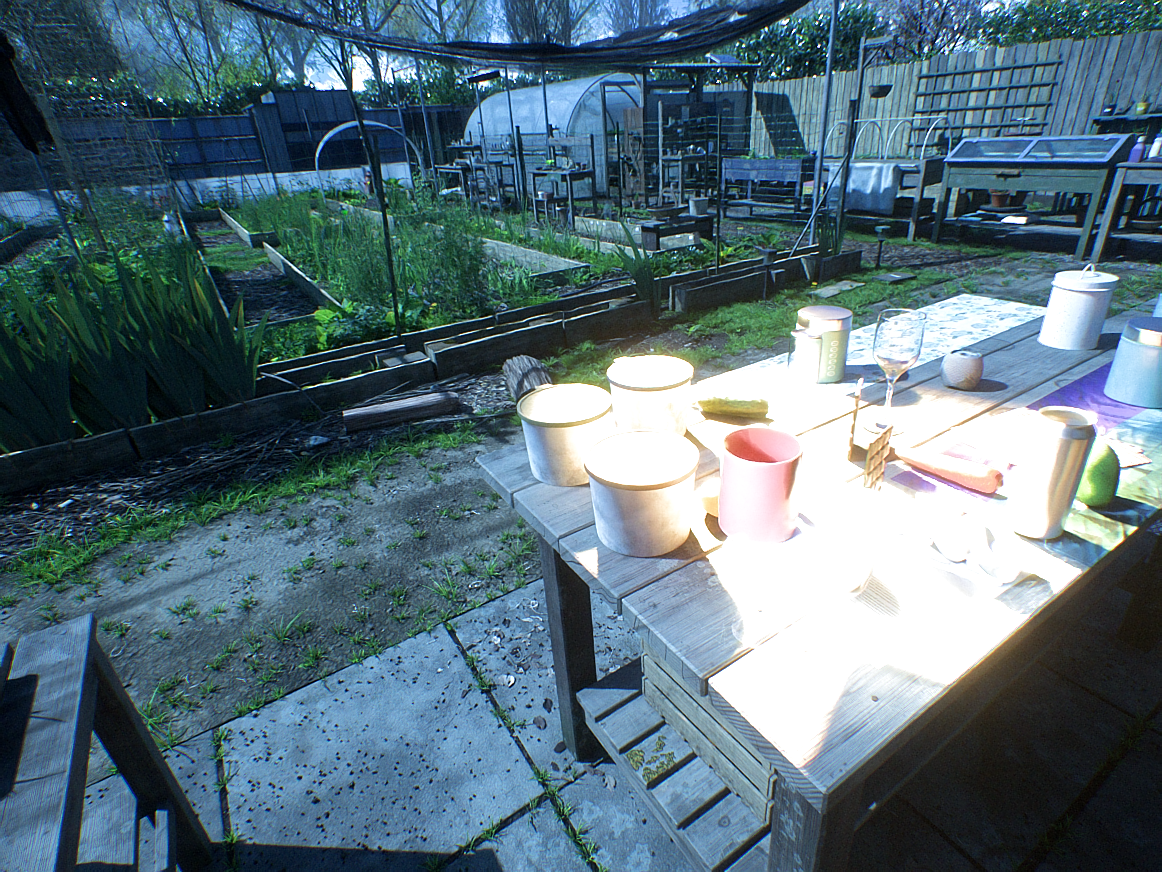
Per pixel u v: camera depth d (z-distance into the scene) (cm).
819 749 55.6
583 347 400.3
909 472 96.6
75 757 78.7
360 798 135.1
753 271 504.6
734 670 64.0
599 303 432.6
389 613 187.7
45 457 271.2
